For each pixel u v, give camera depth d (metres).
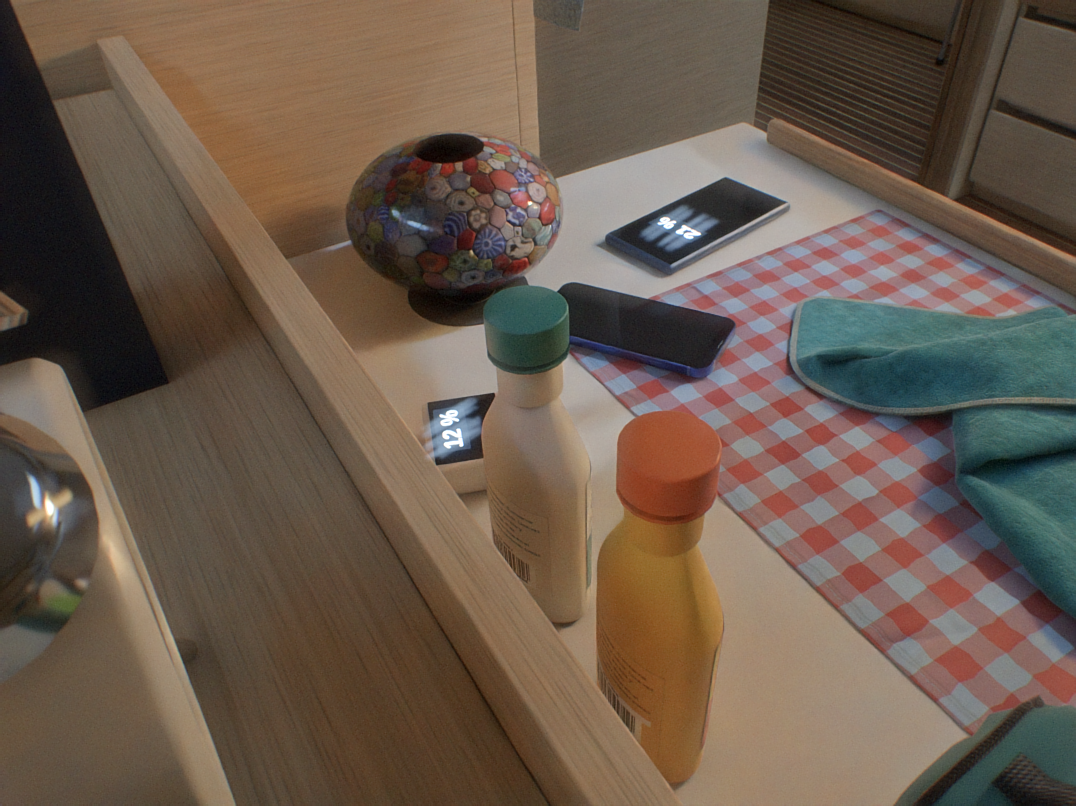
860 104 2.867
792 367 0.555
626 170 0.784
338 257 0.681
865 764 0.358
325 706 0.219
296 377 0.307
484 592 0.208
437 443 0.477
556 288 0.638
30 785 0.118
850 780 0.353
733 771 0.357
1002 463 0.476
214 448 0.293
